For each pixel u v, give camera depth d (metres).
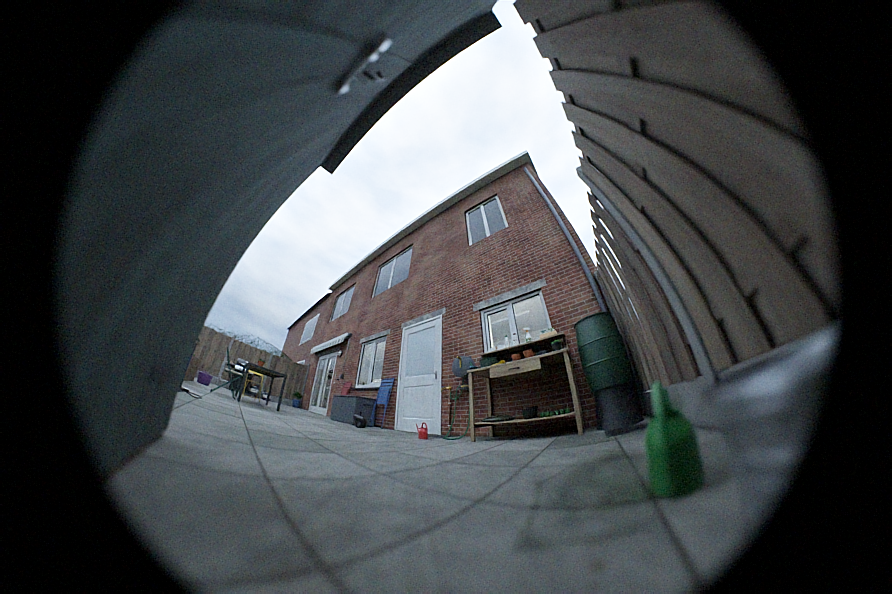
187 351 0.419
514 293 3.177
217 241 0.375
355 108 0.804
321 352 7.079
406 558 0.198
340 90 0.398
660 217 0.576
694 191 0.333
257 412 1.796
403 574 0.156
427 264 5.116
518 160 4.599
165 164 0.093
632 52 0.238
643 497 0.242
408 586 0.131
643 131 0.446
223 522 0.128
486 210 4.794
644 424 0.989
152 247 0.130
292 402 6.164
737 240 0.230
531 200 3.884
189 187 0.160
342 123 0.856
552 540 0.216
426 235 5.887
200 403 0.970
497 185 4.898
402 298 5.106
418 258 5.536
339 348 6.159
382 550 0.215
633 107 0.395
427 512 0.396
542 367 1.969
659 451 0.267
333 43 0.203
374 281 6.699
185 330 0.355
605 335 1.630
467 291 3.842
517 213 3.969
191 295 0.334
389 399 3.753
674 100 0.231
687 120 0.231
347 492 0.462
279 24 0.089
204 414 0.745
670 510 0.154
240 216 0.455
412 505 0.436
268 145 0.335
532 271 3.148
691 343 0.534
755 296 0.212
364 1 0.144
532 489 0.507
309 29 0.131
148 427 0.165
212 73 0.074
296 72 0.202
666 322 0.776
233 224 0.432
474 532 0.291
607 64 0.378
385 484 0.595
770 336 0.164
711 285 0.377
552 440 1.426
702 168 0.281
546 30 0.492
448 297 4.086
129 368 0.113
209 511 0.131
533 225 3.558
